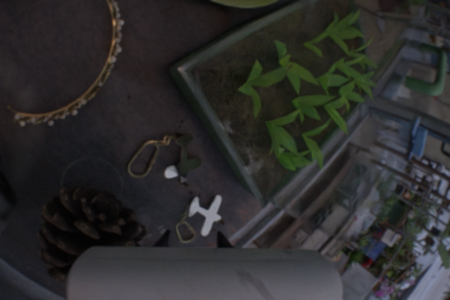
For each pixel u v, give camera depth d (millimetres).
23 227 180
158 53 202
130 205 249
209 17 210
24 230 182
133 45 186
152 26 187
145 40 190
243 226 369
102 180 221
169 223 289
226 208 332
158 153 244
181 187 277
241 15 226
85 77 175
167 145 246
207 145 273
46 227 131
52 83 158
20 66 132
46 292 226
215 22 216
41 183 183
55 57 151
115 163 222
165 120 234
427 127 316
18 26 112
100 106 193
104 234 162
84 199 164
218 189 309
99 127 200
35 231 191
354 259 1602
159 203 269
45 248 127
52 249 131
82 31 155
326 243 1470
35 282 204
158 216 275
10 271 181
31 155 168
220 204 322
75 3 138
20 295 190
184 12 196
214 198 306
